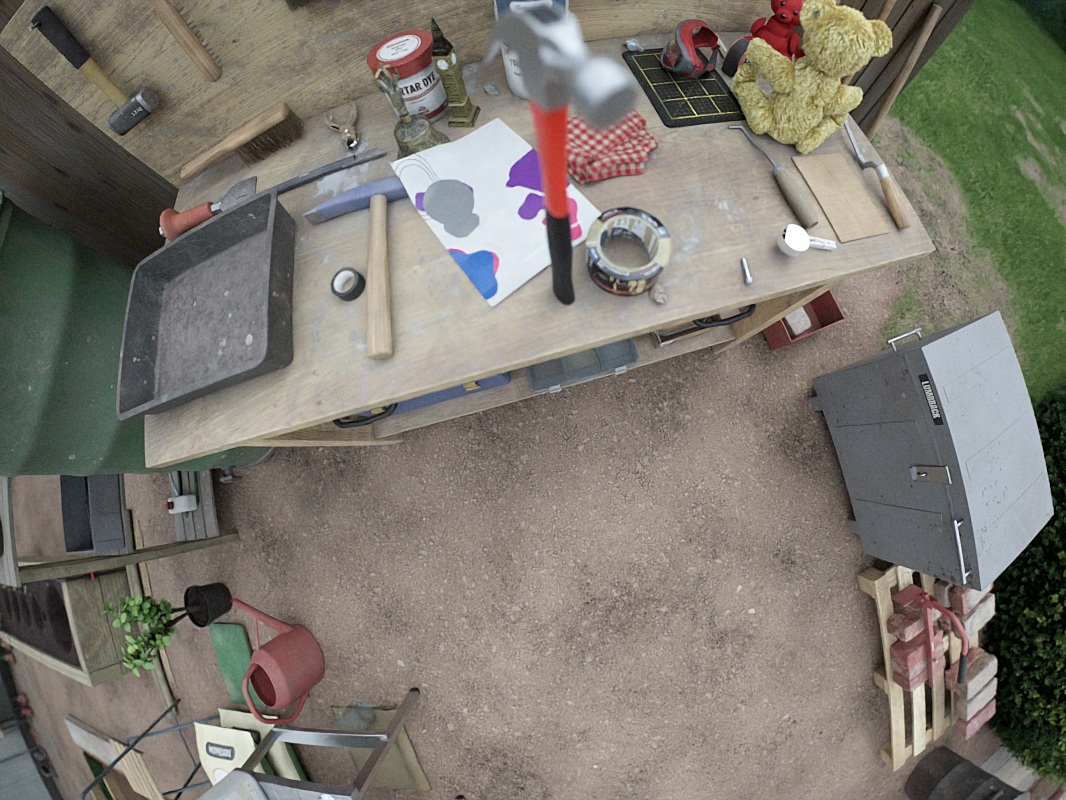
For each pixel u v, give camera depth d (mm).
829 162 503
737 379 1301
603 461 1234
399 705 996
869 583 1017
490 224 472
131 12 204
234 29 333
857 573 1097
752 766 905
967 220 1526
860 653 1008
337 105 553
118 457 468
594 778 920
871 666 986
